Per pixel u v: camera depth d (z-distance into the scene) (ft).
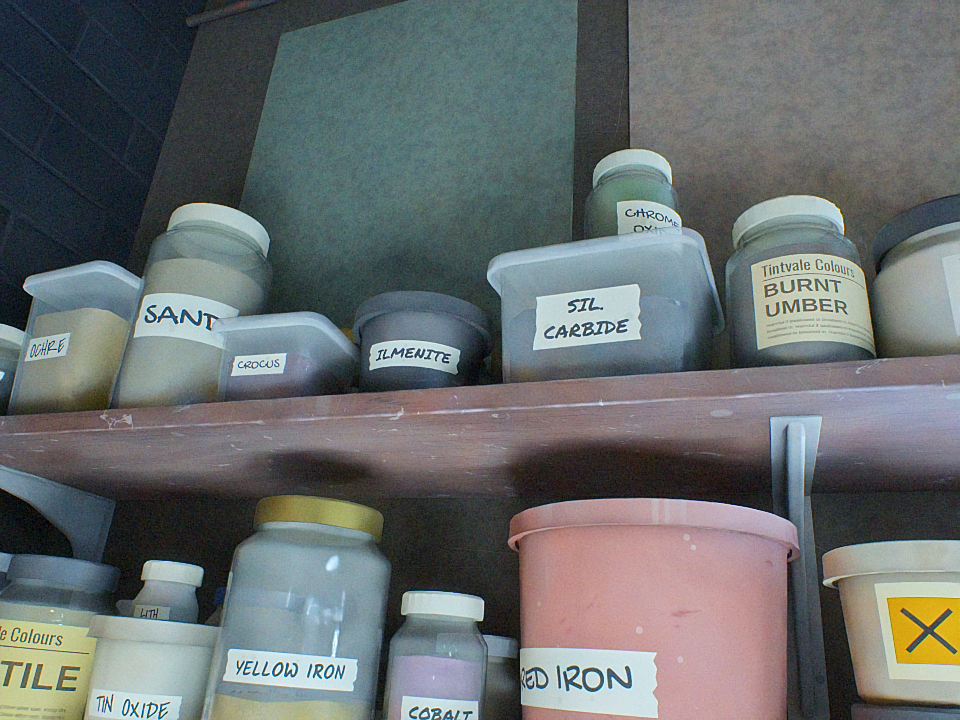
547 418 1.528
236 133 3.321
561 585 1.426
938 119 2.187
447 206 2.704
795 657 1.790
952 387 1.238
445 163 2.790
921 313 1.355
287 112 3.225
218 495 2.486
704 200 2.351
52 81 2.924
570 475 1.924
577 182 2.572
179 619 1.777
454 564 2.185
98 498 2.676
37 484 2.458
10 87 2.748
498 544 2.163
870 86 2.307
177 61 3.606
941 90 2.219
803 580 1.797
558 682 1.371
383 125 2.985
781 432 1.489
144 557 2.580
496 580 2.124
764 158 2.336
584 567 1.401
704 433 1.544
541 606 1.459
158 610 1.758
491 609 2.096
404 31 3.170
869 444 1.534
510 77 2.849
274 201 3.030
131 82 3.317
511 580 2.109
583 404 1.445
